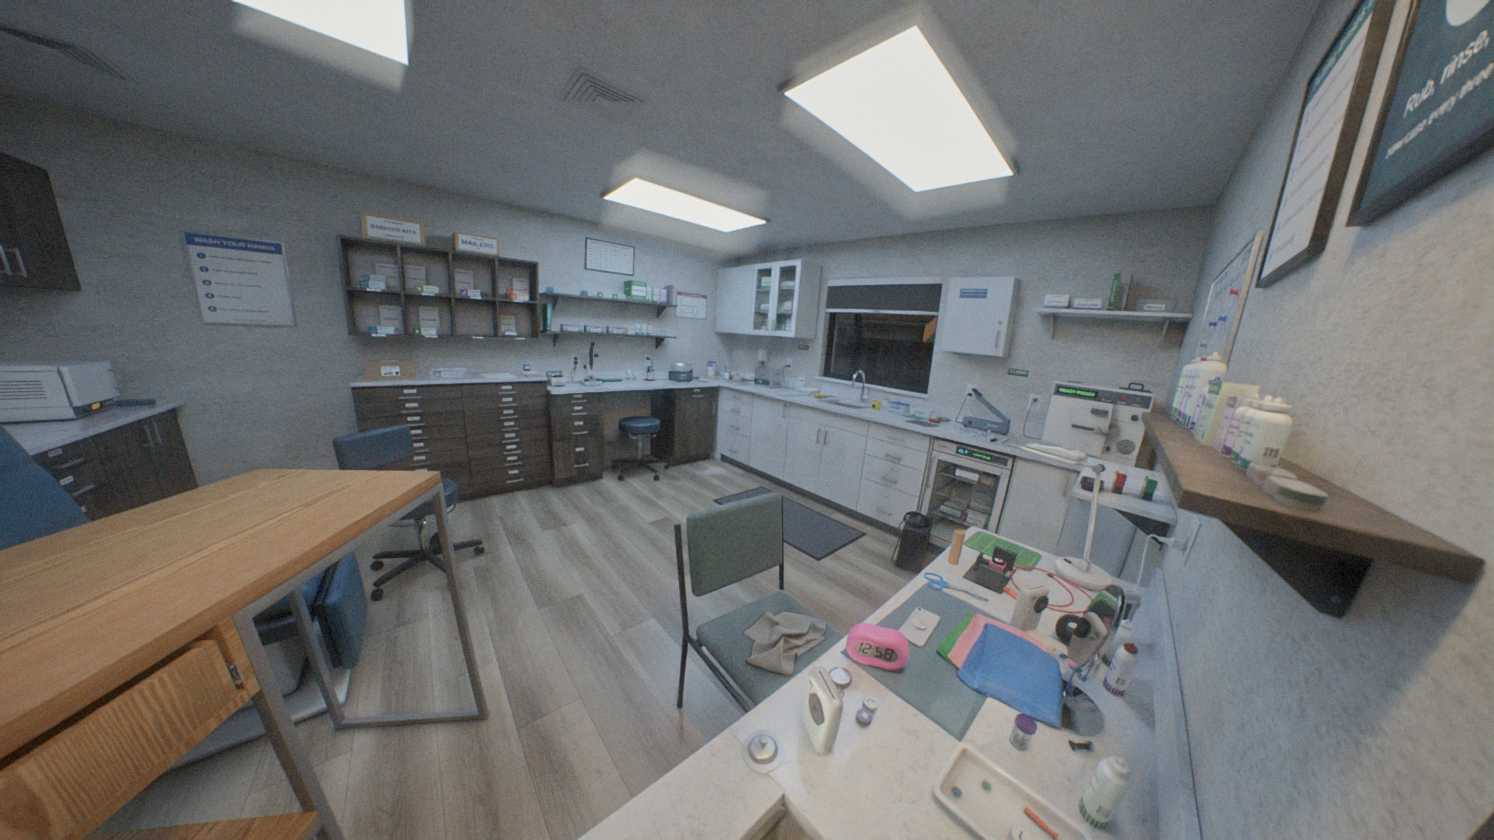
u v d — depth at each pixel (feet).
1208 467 1.337
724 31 3.614
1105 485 4.334
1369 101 1.552
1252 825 1.081
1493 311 0.788
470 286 9.252
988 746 1.939
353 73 4.270
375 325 8.182
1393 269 1.188
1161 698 2.105
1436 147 1.019
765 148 6.153
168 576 1.638
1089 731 1.998
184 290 6.092
